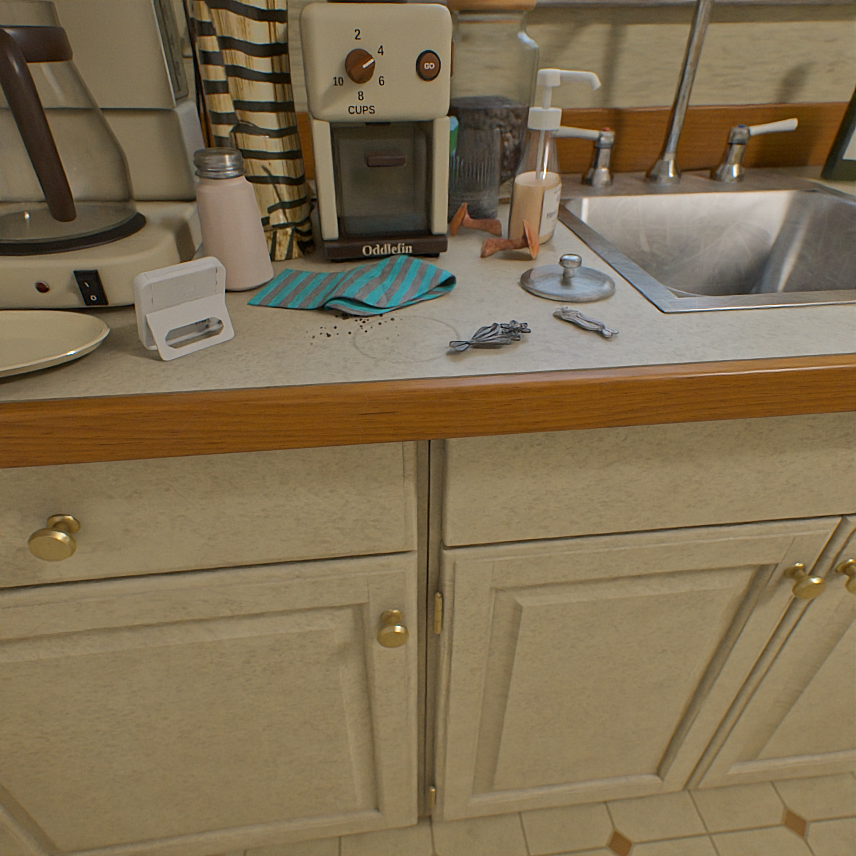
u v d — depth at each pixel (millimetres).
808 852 937
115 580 499
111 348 413
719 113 874
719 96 880
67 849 760
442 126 510
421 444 467
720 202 795
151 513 448
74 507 436
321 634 565
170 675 574
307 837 829
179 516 454
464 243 616
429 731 739
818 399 410
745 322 453
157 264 459
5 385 370
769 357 405
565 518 508
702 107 867
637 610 604
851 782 1023
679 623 627
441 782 786
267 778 719
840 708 789
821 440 488
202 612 523
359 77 457
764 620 640
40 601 494
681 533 546
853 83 894
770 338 430
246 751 675
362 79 468
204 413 357
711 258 837
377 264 538
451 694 655
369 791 791
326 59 463
